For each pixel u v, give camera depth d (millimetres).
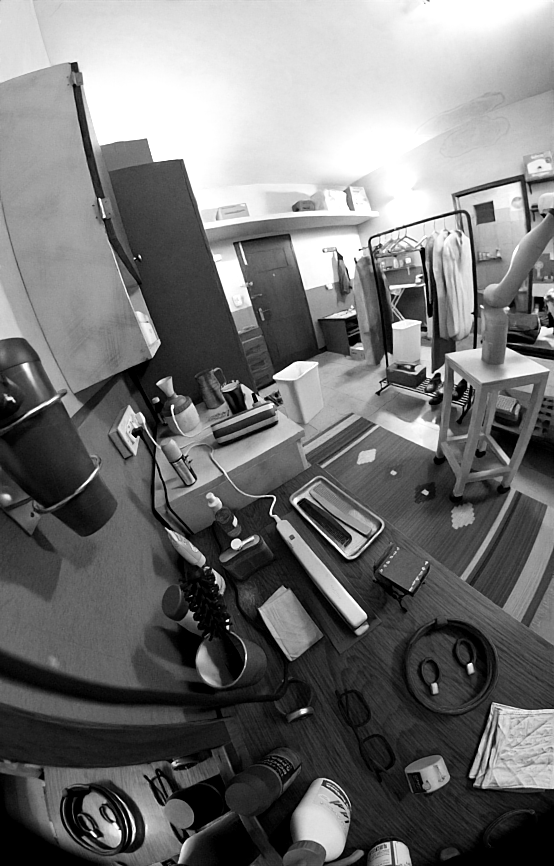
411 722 94
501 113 1001
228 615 211
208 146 1577
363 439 1639
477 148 1455
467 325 1282
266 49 674
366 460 1438
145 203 708
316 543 399
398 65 784
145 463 587
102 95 655
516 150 1137
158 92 812
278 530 420
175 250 819
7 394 91
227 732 103
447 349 1510
